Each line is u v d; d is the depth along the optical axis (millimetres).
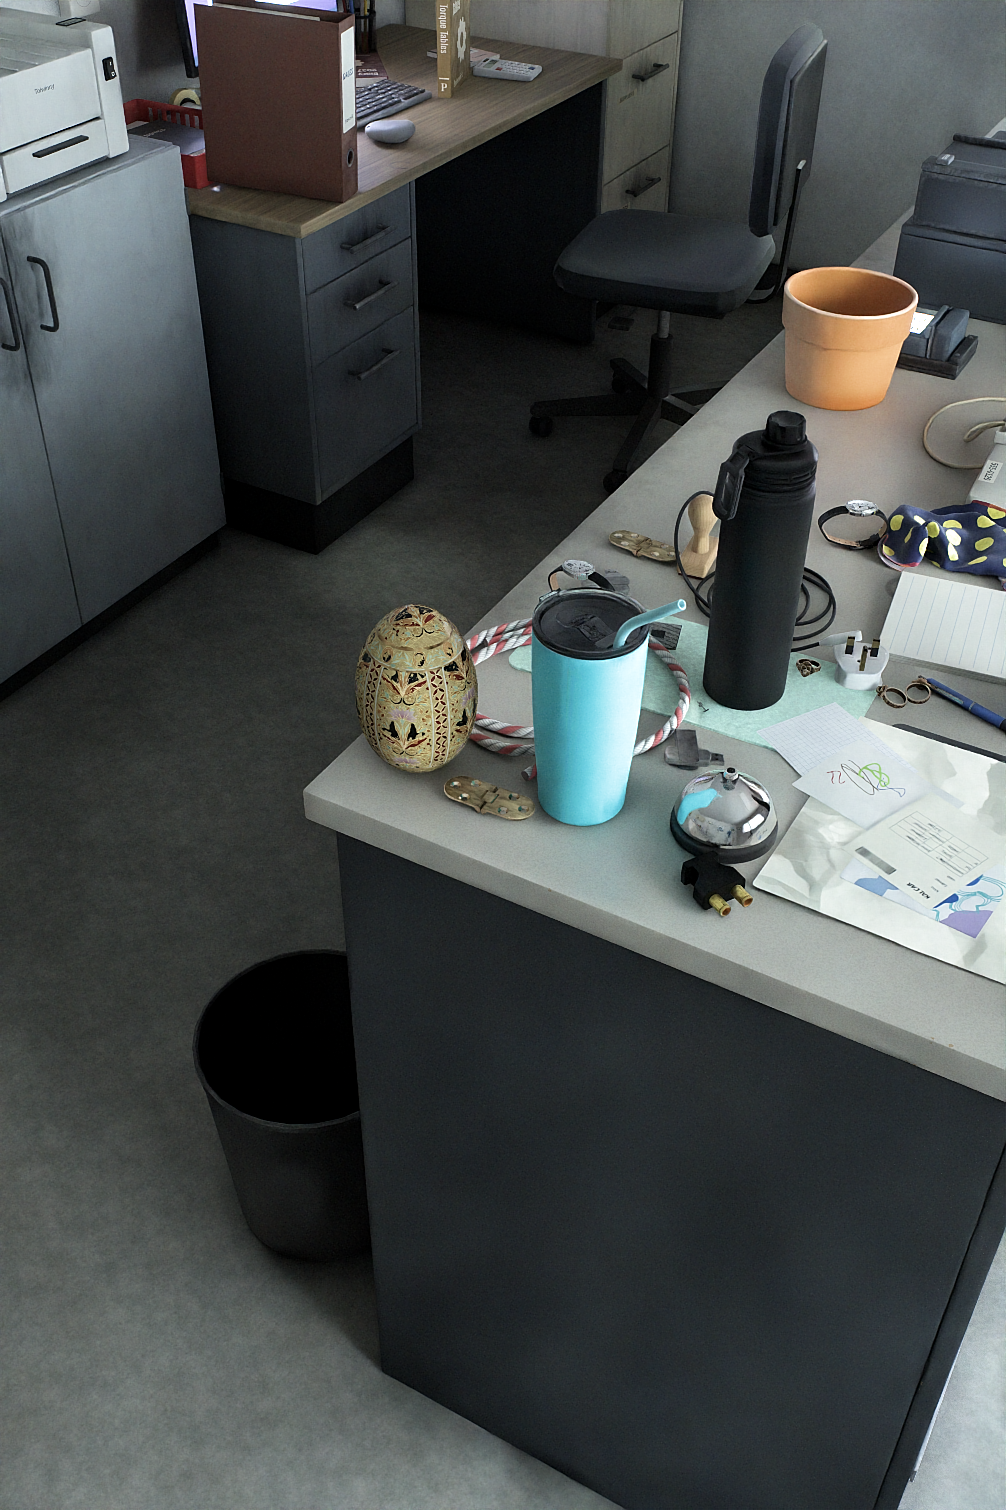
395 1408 1758
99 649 2960
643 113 4047
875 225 4154
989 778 1233
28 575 2734
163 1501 1672
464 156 3974
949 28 3785
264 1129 1692
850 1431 1353
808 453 1166
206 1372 1790
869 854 1158
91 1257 1909
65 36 2536
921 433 1723
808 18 3941
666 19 3987
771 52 4036
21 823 2555
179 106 3095
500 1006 1259
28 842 2518
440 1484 1689
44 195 2503
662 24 3975
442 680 1154
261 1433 1733
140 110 3144
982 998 1049
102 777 2653
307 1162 1739
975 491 1553
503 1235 1468
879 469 1654
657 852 1163
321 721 2786
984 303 1965
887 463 1665
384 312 3138
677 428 3734
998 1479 1700
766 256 3368
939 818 1191
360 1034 1394
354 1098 2043
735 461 1164
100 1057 2162
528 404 3830
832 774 1234
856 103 3999
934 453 1685
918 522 1506
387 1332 1723
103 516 2864
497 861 1153
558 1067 1266
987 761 1250
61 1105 2094
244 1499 1674
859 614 1427
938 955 1077
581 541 1527
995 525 1524
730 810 1138
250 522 3291
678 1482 1572
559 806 1173
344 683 2880
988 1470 1708
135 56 3167
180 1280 1885
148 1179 2001
